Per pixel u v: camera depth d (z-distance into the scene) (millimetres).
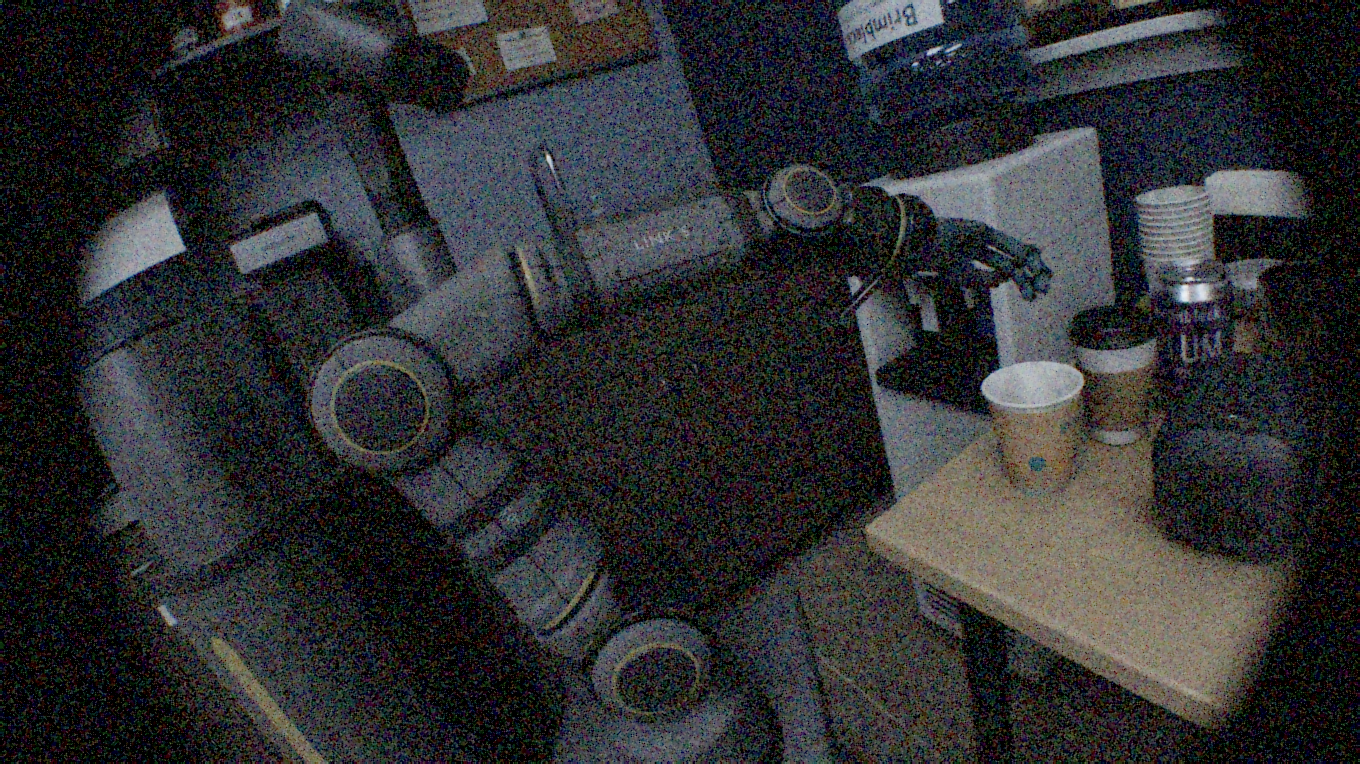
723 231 380
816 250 413
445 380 326
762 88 1470
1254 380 291
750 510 1360
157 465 273
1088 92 818
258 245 1008
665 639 384
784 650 571
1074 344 426
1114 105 793
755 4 1349
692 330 1208
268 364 355
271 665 306
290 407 365
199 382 298
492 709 473
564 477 1117
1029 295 448
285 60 386
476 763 425
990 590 354
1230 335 393
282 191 1271
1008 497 428
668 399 1171
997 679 466
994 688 470
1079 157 762
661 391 1193
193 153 1075
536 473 380
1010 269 470
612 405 1143
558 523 375
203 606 290
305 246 1051
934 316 932
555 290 345
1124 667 275
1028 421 390
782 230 393
